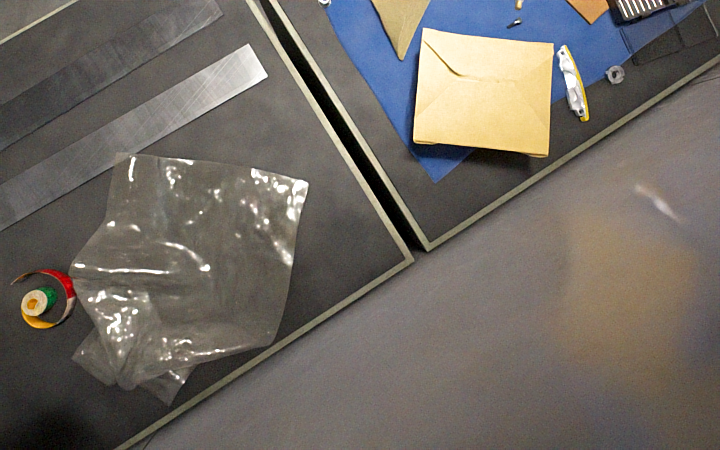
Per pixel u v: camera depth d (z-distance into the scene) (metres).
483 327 0.292
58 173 0.543
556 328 0.243
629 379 0.180
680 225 0.266
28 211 0.535
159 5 0.573
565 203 0.422
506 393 0.217
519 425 0.193
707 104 0.447
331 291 0.526
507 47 0.498
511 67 0.491
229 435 0.375
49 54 0.565
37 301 0.520
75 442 0.504
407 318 0.386
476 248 0.453
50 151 0.548
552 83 0.557
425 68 0.499
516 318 0.278
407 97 0.555
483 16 0.569
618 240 0.294
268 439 0.325
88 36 0.568
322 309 0.523
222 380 0.515
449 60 0.496
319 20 0.570
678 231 0.261
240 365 0.515
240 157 0.547
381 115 0.554
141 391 0.511
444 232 0.534
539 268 0.324
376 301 0.486
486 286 0.350
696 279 0.213
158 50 0.562
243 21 0.570
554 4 0.572
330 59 0.563
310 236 0.534
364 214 0.537
